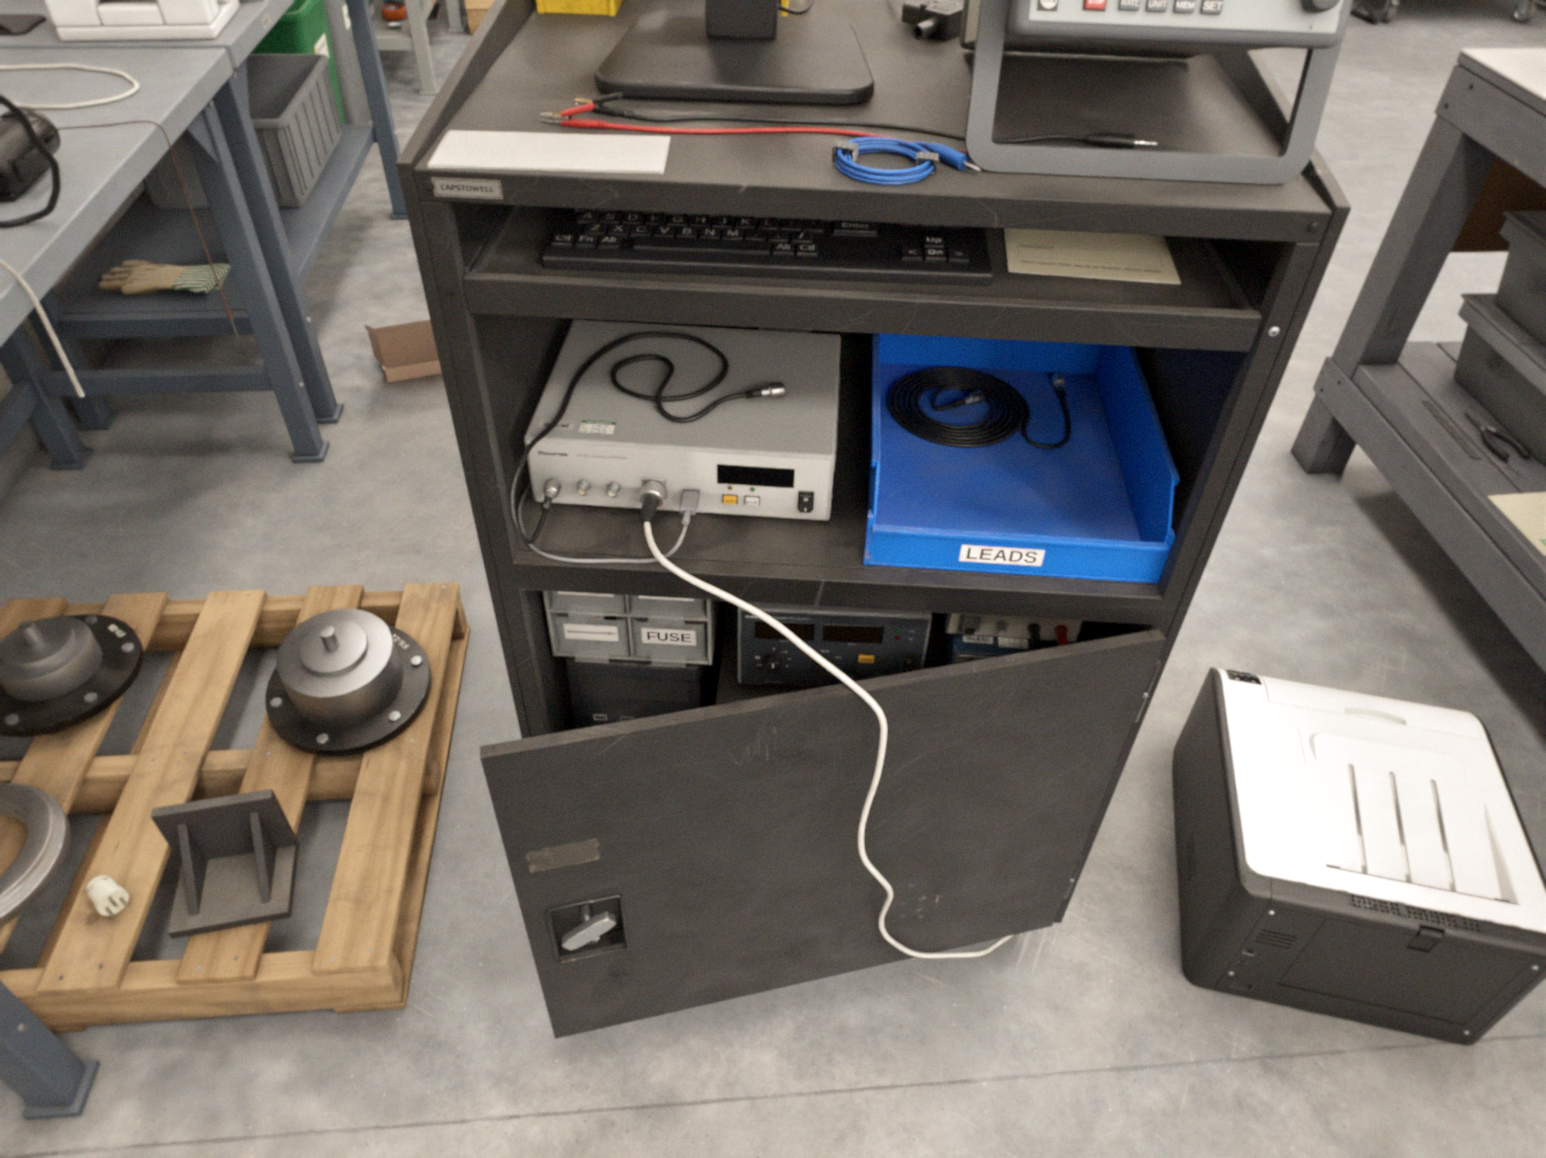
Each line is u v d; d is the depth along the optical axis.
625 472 1.041
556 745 0.912
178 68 1.793
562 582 1.039
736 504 1.059
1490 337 2.041
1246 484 2.394
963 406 1.234
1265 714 1.590
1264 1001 1.503
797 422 1.052
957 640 1.216
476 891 1.606
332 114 2.943
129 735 1.804
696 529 1.068
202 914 1.416
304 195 2.694
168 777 1.594
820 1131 1.368
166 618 1.870
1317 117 0.757
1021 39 0.820
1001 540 0.995
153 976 1.385
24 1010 1.268
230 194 1.962
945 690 0.993
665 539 1.056
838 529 1.074
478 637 1.990
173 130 1.663
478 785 1.747
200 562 2.121
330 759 1.645
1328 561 2.208
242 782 1.591
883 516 1.084
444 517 2.241
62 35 1.867
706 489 1.049
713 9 0.935
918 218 0.771
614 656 1.258
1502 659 2.014
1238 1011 1.498
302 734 1.630
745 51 0.928
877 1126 1.374
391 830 1.536
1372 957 1.380
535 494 1.069
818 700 0.957
